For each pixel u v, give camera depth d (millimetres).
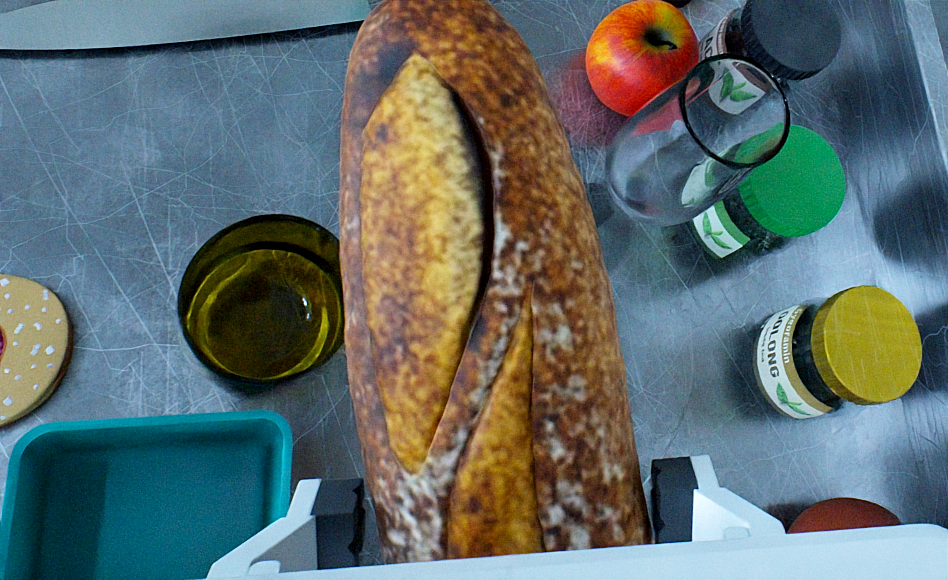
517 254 243
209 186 554
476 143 249
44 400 487
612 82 623
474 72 254
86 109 545
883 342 567
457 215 242
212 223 548
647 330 621
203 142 562
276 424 472
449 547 235
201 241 543
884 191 689
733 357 636
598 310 254
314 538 234
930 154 645
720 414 619
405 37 256
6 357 478
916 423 657
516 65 261
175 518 490
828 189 590
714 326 639
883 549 214
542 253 246
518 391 238
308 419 531
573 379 245
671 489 249
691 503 249
